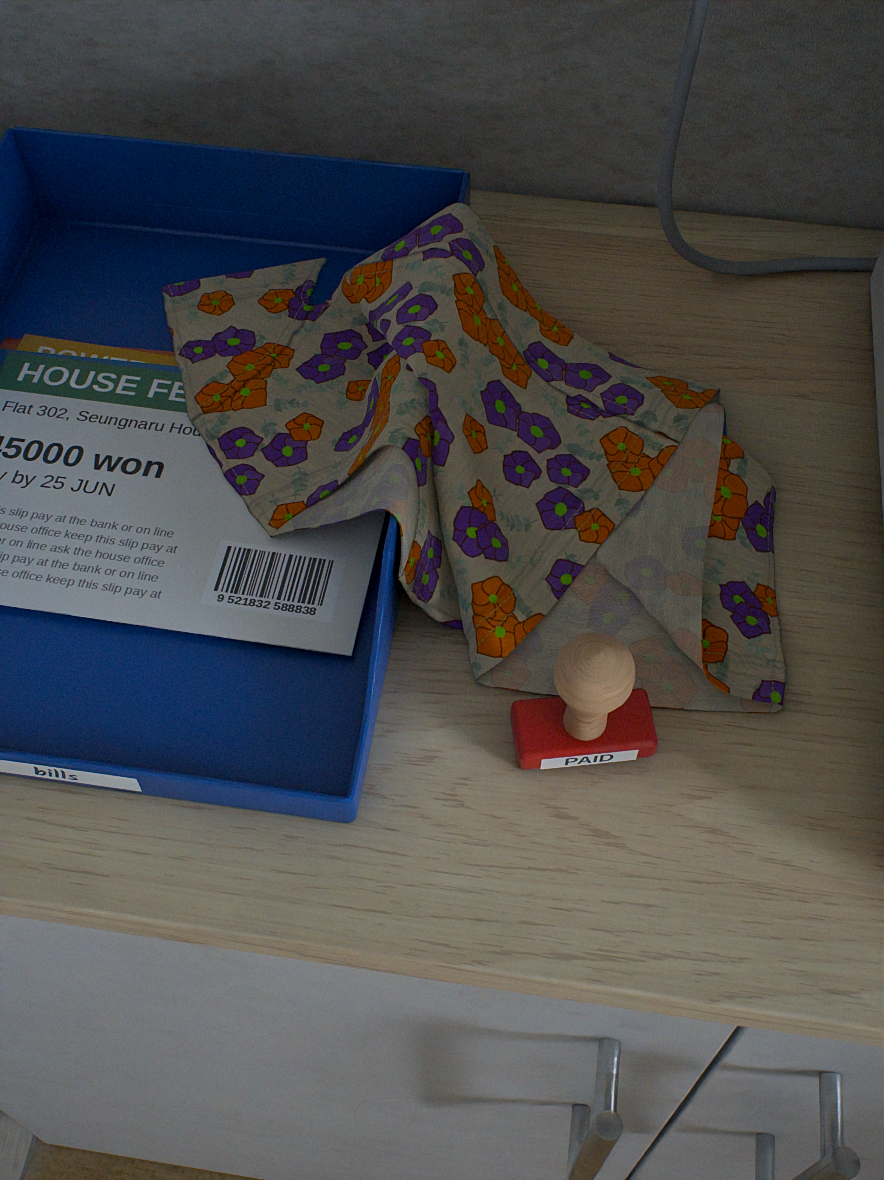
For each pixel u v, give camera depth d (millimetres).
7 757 508
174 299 674
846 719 541
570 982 479
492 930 489
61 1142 1020
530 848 508
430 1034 575
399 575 531
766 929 490
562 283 689
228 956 521
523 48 660
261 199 679
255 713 538
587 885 500
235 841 510
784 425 633
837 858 506
